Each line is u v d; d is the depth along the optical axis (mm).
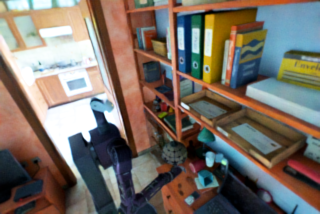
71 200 2055
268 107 627
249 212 967
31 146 1769
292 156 745
